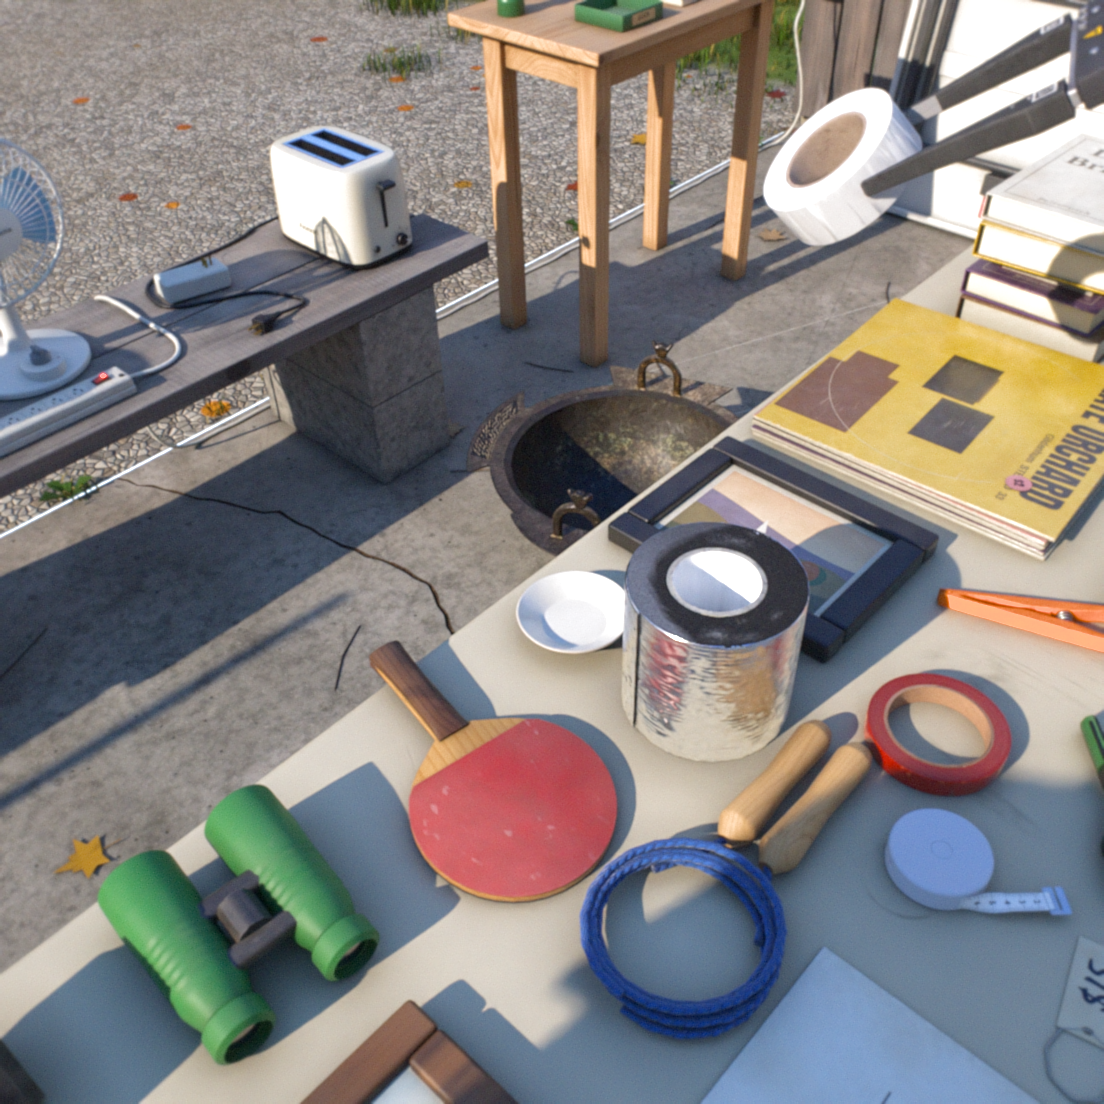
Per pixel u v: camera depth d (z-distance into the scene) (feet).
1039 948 2.360
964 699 2.812
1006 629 3.070
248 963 2.246
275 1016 2.207
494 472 6.423
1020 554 3.301
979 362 3.947
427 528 7.180
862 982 2.297
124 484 7.595
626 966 2.347
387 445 7.366
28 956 2.396
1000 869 2.505
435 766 2.697
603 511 7.049
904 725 2.822
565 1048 2.219
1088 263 3.847
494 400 8.284
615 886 2.440
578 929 2.413
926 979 2.313
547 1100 2.144
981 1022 2.242
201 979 2.183
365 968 2.355
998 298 4.148
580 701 2.903
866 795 2.663
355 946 2.313
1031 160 9.527
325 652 6.365
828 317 9.110
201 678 6.232
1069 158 4.183
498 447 6.608
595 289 8.141
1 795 5.653
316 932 2.288
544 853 2.517
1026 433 3.618
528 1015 2.271
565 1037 2.236
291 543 7.094
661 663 2.579
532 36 7.101
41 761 5.812
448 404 8.256
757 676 2.553
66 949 2.401
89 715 6.043
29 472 5.478
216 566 6.941
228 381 6.140
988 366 3.926
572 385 8.418
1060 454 3.529
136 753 5.840
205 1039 2.142
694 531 2.766
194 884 2.515
